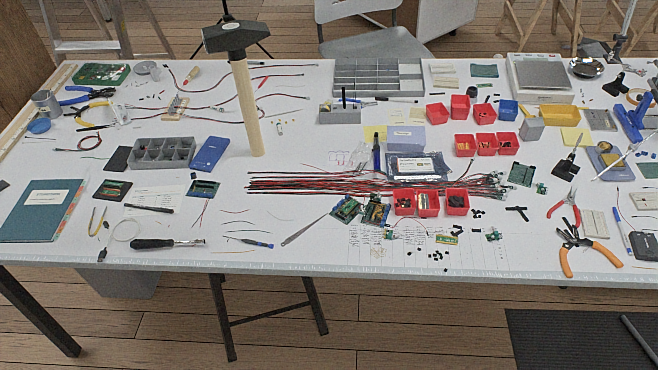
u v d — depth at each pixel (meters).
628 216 1.154
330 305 1.865
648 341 1.698
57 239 1.195
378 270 1.083
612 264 1.063
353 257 1.112
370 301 1.869
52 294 1.966
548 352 1.688
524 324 1.766
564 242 1.111
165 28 3.534
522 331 1.748
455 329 1.770
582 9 3.414
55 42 2.230
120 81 1.666
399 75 1.580
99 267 1.151
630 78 1.545
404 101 1.512
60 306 1.924
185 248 1.155
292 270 1.097
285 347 1.754
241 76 1.177
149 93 1.625
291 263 1.108
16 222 1.227
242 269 1.110
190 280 1.979
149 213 1.240
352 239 1.148
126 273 1.770
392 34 2.368
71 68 1.741
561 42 3.121
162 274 2.007
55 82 1.682
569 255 1.085
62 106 1.598
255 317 1.611
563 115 1.430
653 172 1.249
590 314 1.780
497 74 1.583
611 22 3.267
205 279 1.979
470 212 1.188
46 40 3.498
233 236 1.173
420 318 1.808
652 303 1.802
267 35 1.114
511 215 1.175
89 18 3.712
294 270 1.096
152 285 1.921
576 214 1.156
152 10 3.754
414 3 2.831
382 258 1.105
